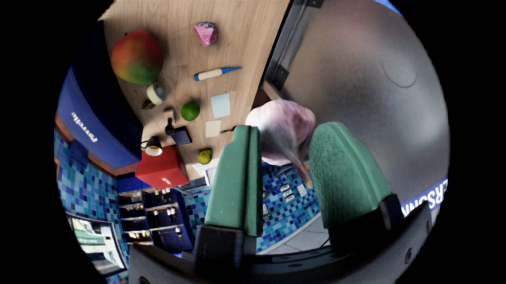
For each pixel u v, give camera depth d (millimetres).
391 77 67
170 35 126
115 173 1366
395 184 84
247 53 238
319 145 57
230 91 329
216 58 222
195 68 222
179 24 115
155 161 355
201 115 363
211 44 175
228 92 329
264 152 77
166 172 368
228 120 443
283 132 65
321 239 1445
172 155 394
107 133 110
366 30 61
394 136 87
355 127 154
